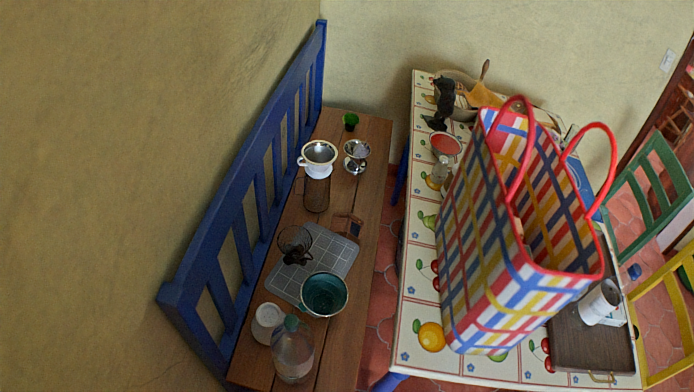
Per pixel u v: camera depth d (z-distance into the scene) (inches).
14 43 7.83
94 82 12.88
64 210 12.84
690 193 32.12
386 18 53.75
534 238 24.84
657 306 62.06
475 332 22.52
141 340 21.51
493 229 20.23
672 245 69.19
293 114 46.62
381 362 54.34
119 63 14.21
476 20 49.56
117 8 12.64
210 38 22.61
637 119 50.58
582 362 24.92
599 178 64.45
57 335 13.06
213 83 25.18
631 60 42.98
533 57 50.94
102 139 14.55
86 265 14.99
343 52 60.67
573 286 16.61
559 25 44.77
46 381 12.18
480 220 22.50
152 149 19.30
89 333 15.67
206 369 35.94
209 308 34.34
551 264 22.01
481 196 22.65
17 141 9.34
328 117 63.53
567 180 20.96
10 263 9.89
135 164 17.89
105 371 17.34
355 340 38.72
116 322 18.28
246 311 39.72
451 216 28.73
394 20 53.68
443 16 50.80
